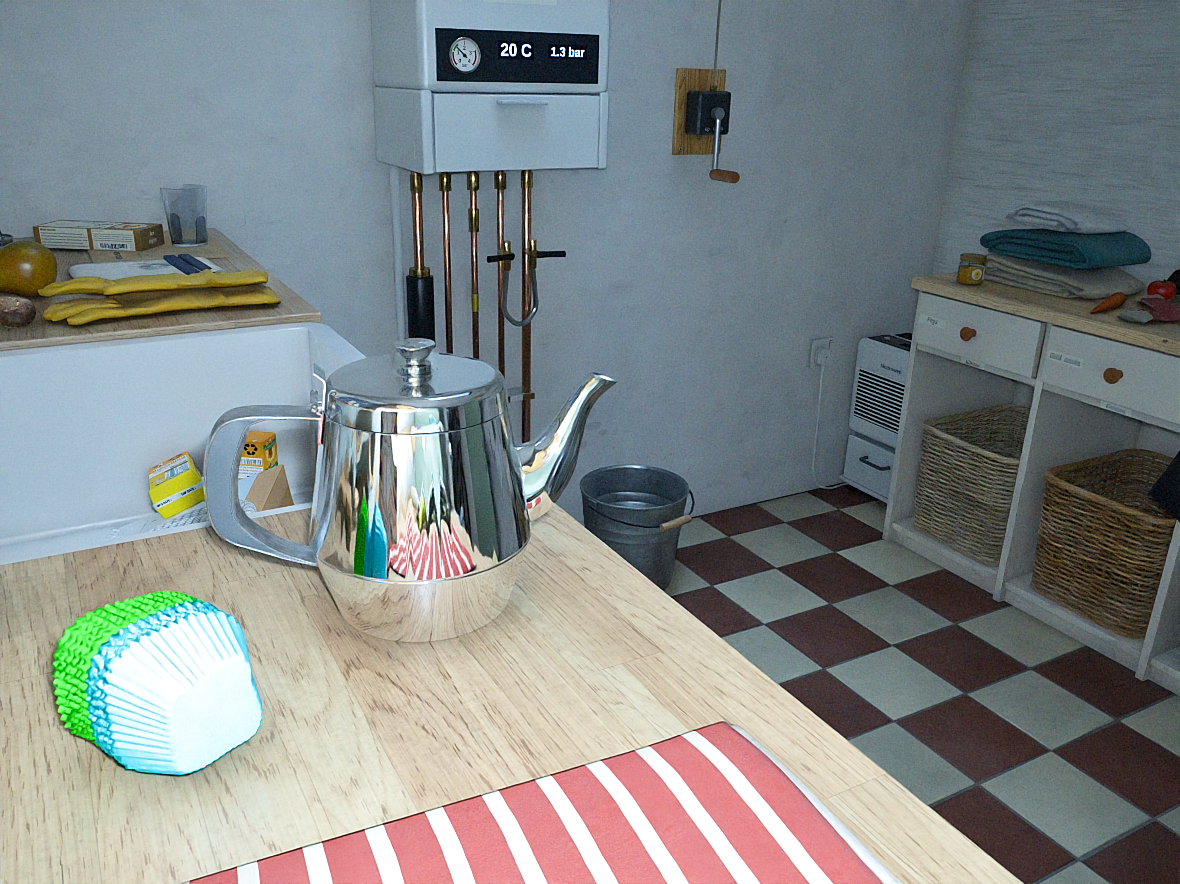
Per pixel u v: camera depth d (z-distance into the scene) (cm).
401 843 40.5
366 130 202.5
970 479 244.1
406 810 43.1
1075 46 247.4
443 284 222.0
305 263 205.4
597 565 64.8
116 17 175.0
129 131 181.8
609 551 66.8
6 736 47.2
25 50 170.1
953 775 180.4
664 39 228.8
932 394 259.9
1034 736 191.8
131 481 121.5
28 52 170.4
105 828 41.7
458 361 57.4
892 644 222.2
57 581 61.3
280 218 200.0
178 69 182.3
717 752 46.0
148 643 42.8
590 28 188.0
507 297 230.9
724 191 251.2
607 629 57.4
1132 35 234.6
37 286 132.1
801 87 252.3
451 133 181.5
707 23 233.0
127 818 42.3
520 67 183.6
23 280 130.6
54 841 41.0
